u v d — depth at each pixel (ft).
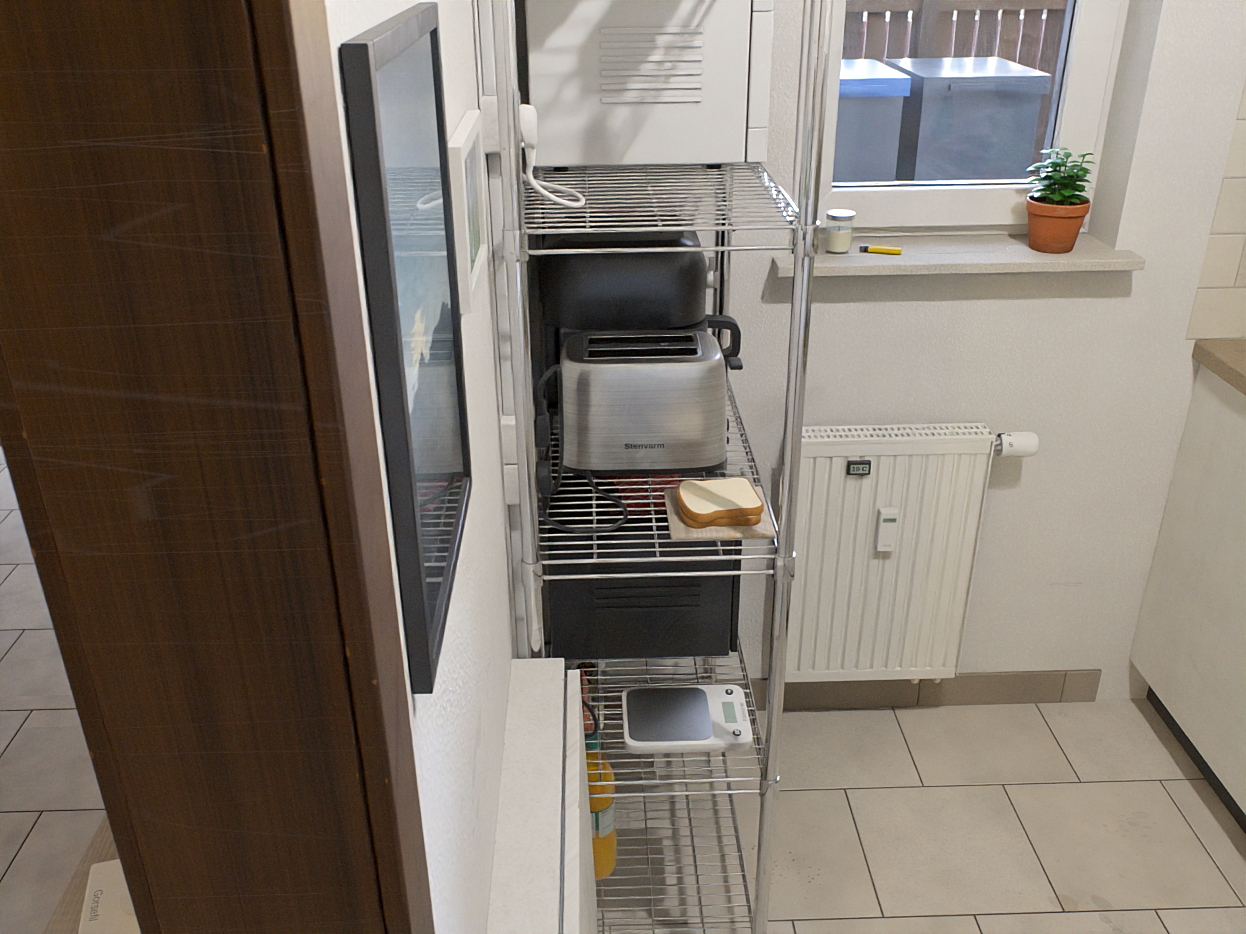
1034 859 7.236
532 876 3.984
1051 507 7.910
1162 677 8.009
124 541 1.626
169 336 1.488
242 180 1.398
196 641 1.708
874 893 7.002
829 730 8.405
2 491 12.119
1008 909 6.876
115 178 1.393
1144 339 7.354
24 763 8.182
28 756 8.250
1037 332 7.312
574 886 4.028
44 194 1.400
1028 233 7.108
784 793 7.808
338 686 1.754
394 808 1.893
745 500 5.251
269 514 1.613
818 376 7.412
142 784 1.833
